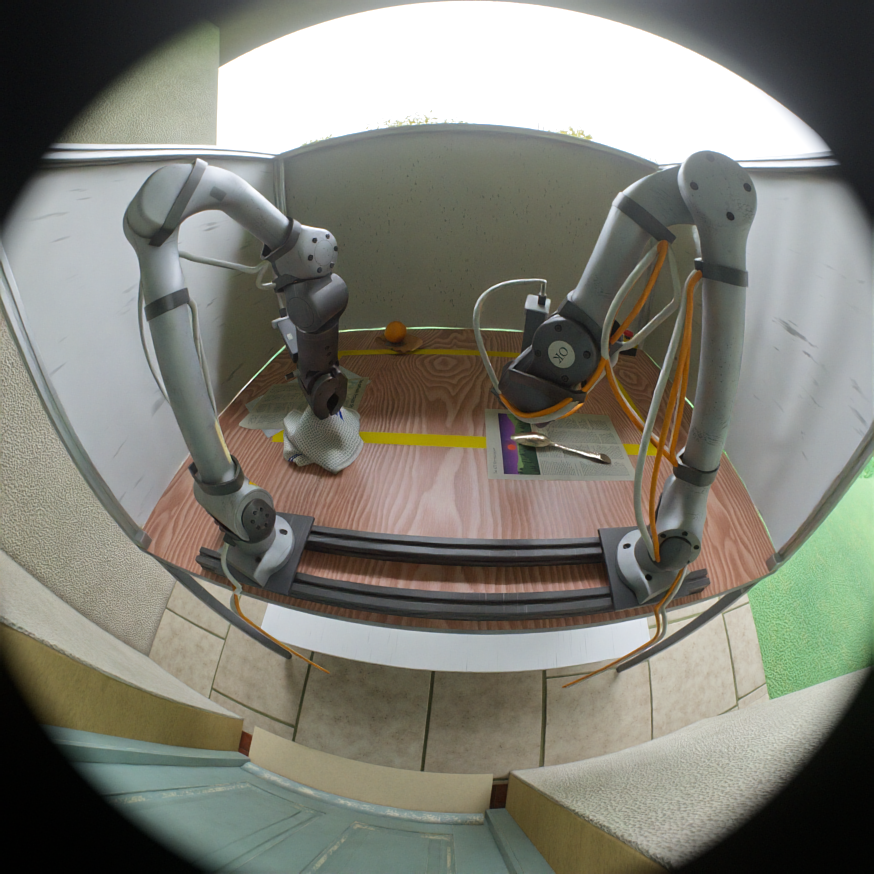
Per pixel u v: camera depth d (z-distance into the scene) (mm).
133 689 296
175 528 453
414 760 662
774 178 170
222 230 581
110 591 657
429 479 560
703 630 871
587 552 400
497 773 604
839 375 182
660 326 880
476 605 356
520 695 852
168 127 448
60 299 176
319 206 820
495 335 1051
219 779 307
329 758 633
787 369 331
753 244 330
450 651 825
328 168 725
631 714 688
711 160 84
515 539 427
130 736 203
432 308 1068
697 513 256
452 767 638
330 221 862
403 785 571
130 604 757
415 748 703
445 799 523
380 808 458
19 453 292
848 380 161
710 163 87
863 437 128
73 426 261
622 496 510
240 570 360
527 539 425
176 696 456
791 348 307
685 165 103
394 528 483
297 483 554
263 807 270
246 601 1116
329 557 440
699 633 867
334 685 884
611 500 505
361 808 442
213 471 290
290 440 595
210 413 273
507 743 703
